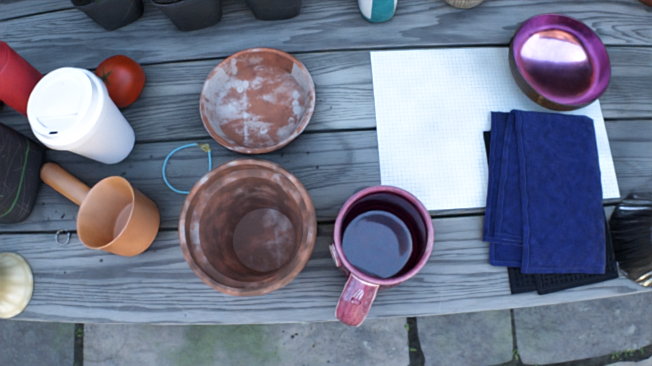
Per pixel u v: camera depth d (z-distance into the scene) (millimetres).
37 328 1291
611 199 513
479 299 486
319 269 500
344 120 550
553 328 1260
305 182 529
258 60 561
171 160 541
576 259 474
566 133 509
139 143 560
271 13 573
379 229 503
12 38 603
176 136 550
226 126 544
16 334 1285
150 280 500
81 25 603
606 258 485
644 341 1235
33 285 500
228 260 469
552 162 502
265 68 565
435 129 543
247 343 1274
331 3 599
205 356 1265
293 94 554
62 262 507
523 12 590
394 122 547
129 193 506
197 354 1267
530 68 556
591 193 489
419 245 477
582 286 485
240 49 582
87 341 1280
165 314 489
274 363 1257
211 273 417
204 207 438
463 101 553
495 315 1279
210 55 581
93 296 495
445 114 548
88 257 509
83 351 1272
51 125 426
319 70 570
